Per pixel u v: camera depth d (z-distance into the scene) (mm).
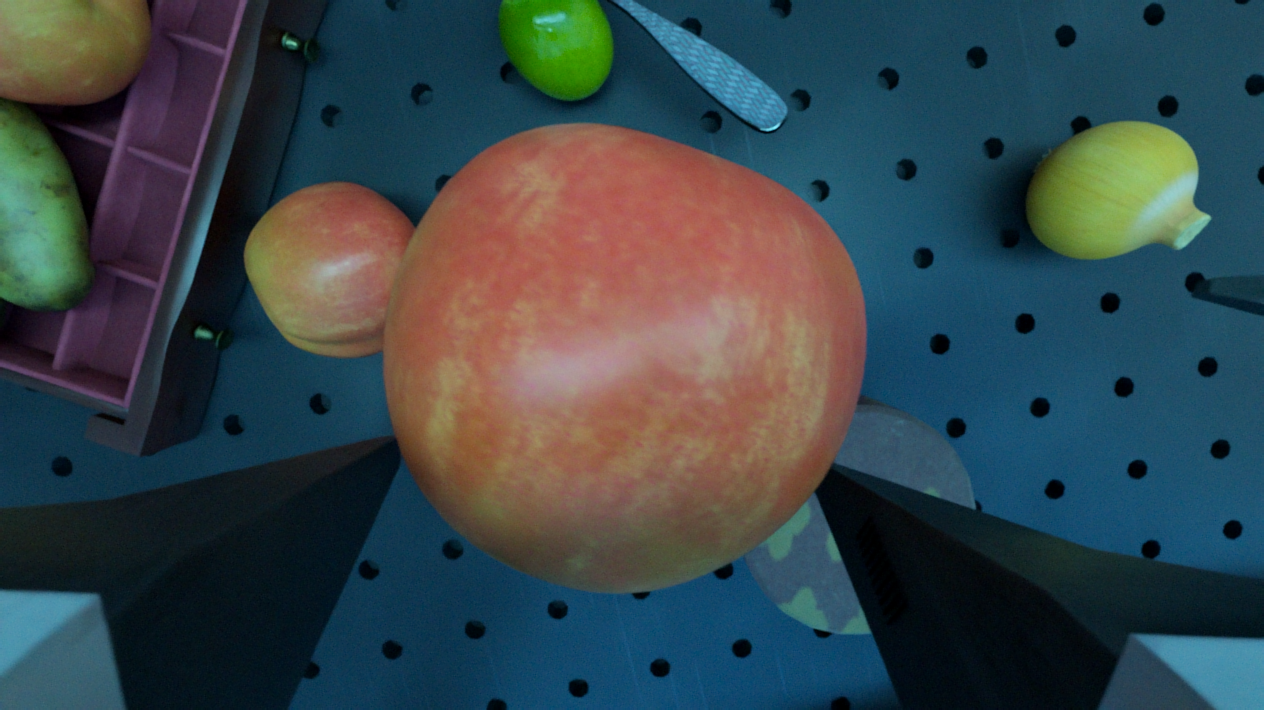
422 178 308
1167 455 329
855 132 310
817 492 107
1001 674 58
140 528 53
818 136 310
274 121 287
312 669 338
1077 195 264
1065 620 51
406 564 325
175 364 281
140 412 275
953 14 306
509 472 66
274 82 278
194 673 51
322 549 74
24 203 242
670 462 65
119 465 317
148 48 257
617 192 67
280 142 297
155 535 51
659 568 75
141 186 288
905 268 317
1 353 276
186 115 286
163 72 279
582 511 67
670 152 75
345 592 326
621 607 330
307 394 316
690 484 66
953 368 322
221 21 283
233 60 262
